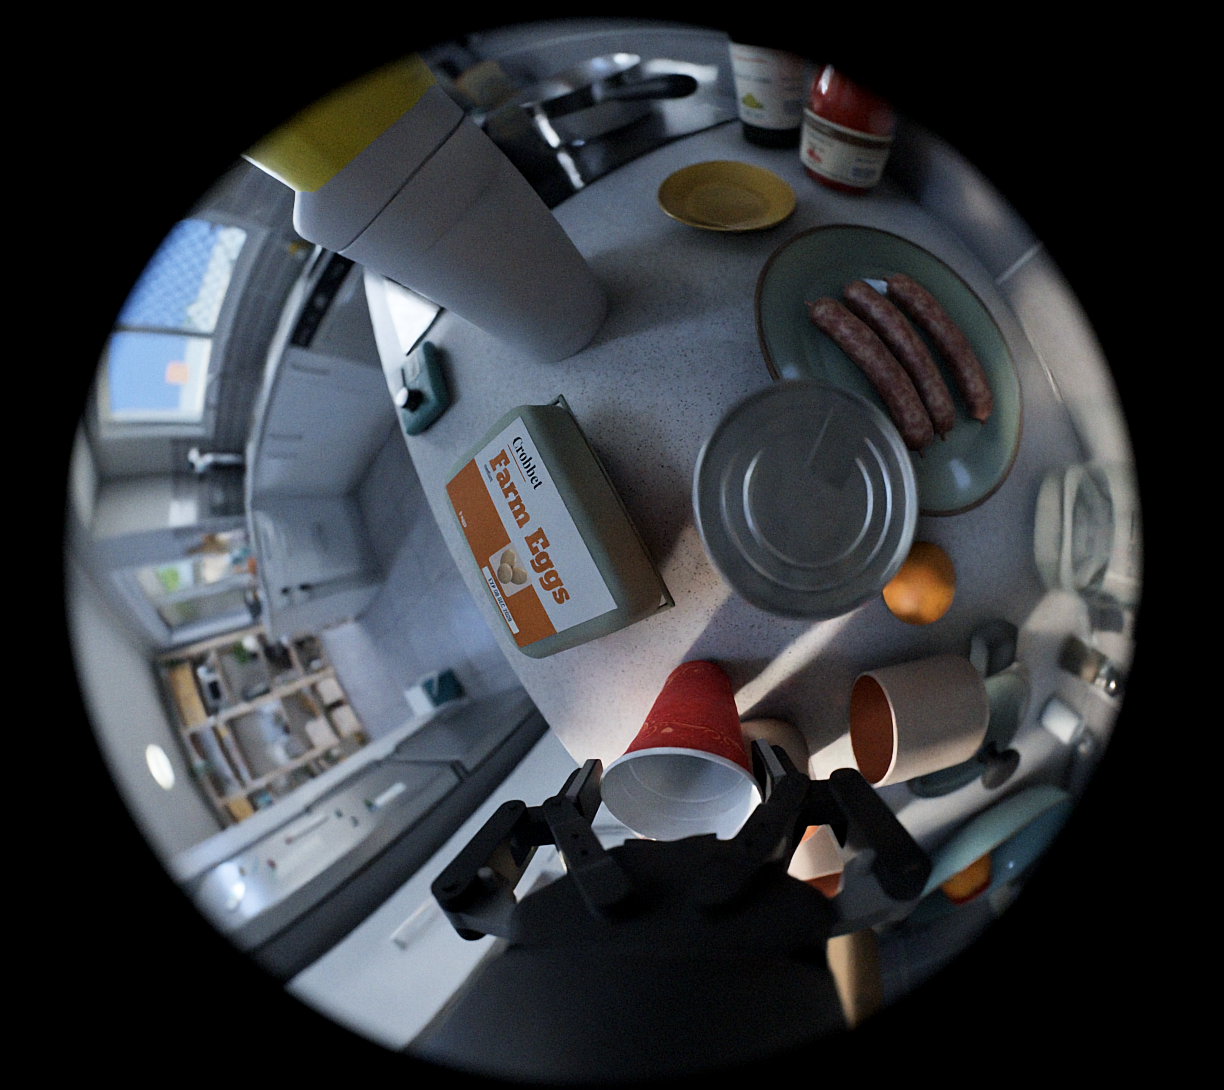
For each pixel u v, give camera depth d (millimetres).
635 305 179
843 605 76
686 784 146
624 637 223
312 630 1647
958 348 76
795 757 140
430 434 271
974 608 115
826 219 103
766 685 188
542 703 266
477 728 988
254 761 1506
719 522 89
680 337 174
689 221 131
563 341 183
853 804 52
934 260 63
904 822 137
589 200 168
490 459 160
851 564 74
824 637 169
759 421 79
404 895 314
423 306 252
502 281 113
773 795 73
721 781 135
